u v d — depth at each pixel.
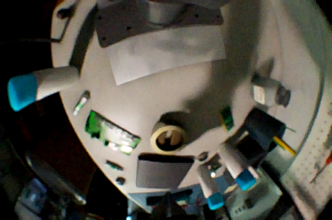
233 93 0.194
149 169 0.228
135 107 0.181
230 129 0.229
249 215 0.292
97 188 1.434
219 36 0.134
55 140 0.409
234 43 0.152
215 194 0.179
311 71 0.076
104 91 0.162
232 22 0.133
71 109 0.163
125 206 2.246
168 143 0.216
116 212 1.785
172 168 0.235
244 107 0.212
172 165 0.230
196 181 0.314
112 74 0.153
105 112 0.177
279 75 0.190
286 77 0.177
